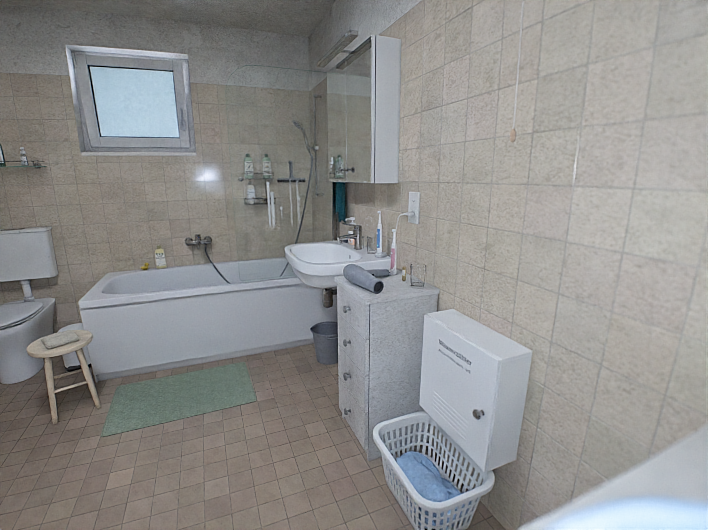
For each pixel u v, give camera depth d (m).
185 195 2.812
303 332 2.669
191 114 2.793
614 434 0.866
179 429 1.796
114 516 1.305
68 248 2.581
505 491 1.249
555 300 0.998
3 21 2.151
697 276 0.682
